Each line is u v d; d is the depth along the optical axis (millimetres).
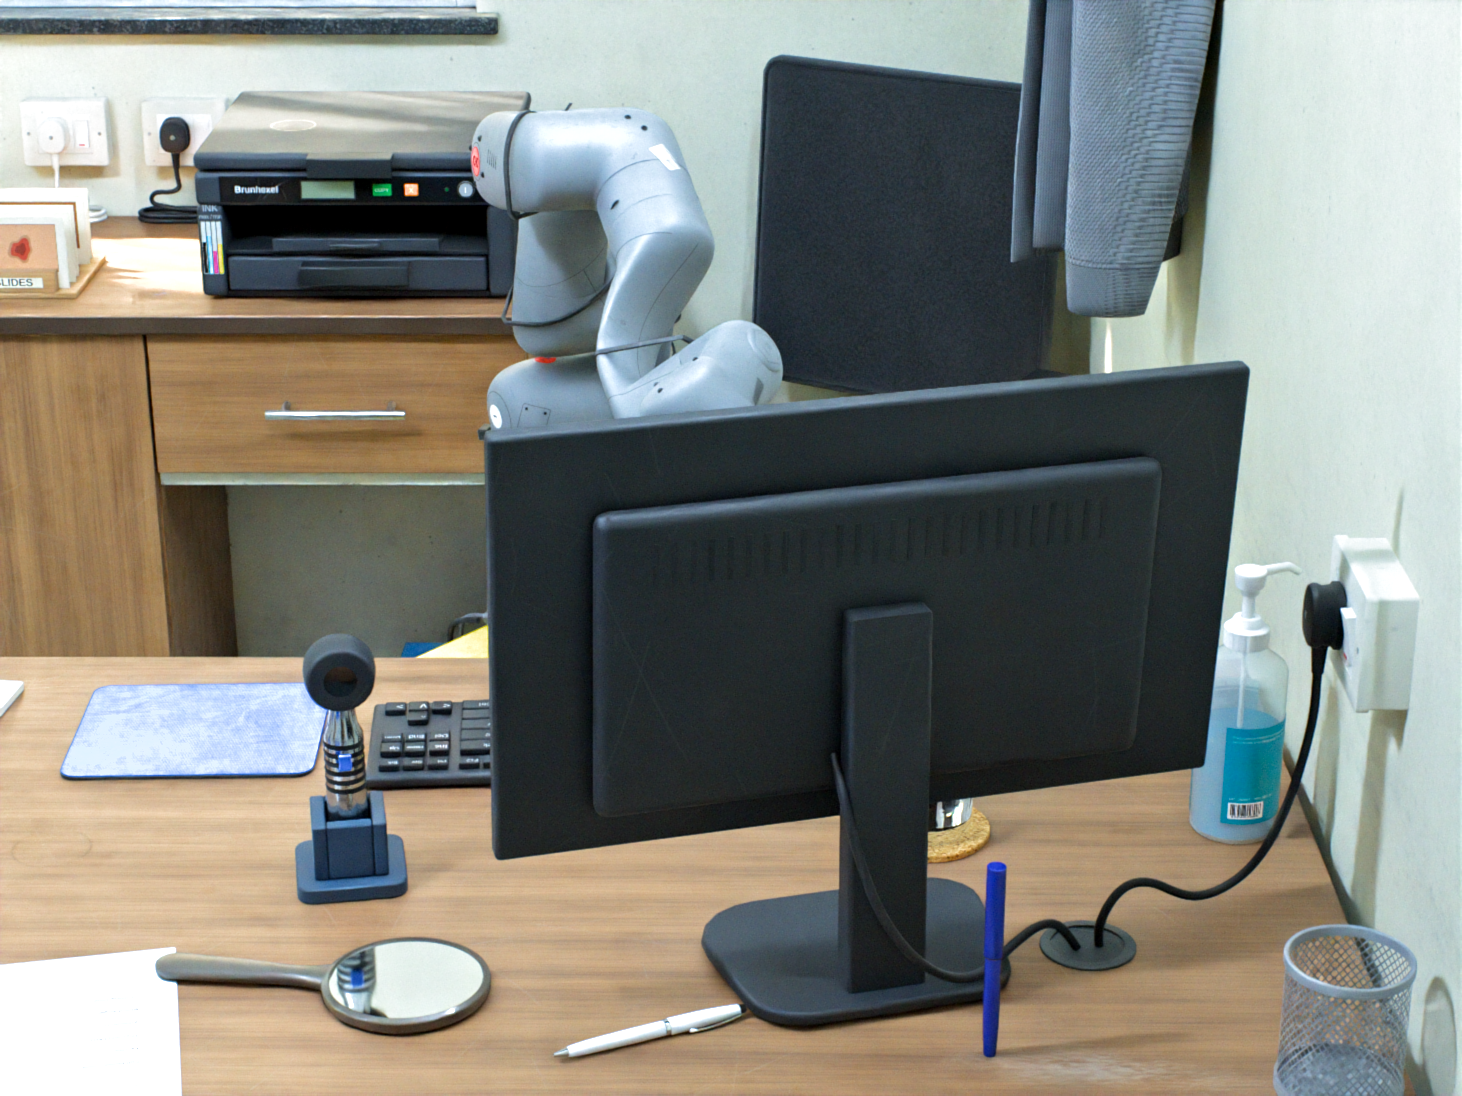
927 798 1831
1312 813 2182
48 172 3738
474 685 2355
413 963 1912
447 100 3561
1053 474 1789
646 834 1847
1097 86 2594
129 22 3631
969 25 3654
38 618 3496
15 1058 1819
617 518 1717
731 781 1822
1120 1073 1803
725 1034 1847
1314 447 2176
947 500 1771
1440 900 1778
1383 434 1939
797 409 1738
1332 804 2107
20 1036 1843
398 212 3498
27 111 3670
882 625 1777
